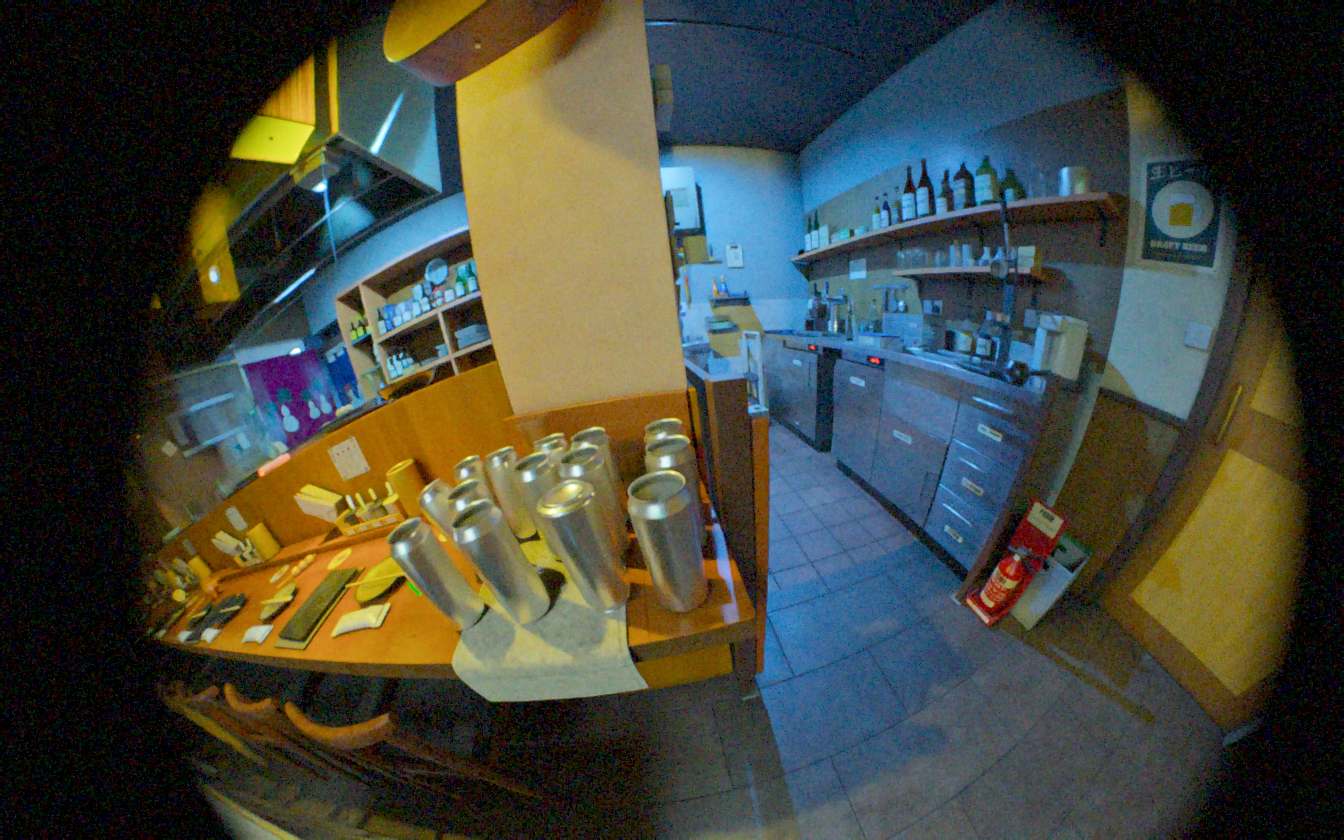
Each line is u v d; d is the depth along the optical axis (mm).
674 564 299
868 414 1555
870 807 496
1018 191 533
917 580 1158
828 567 1318
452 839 365
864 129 1092
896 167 1087
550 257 413
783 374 2527
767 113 1233
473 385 539
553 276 434
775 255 2401
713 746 727
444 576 285
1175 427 336
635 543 472
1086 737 374
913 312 1544
